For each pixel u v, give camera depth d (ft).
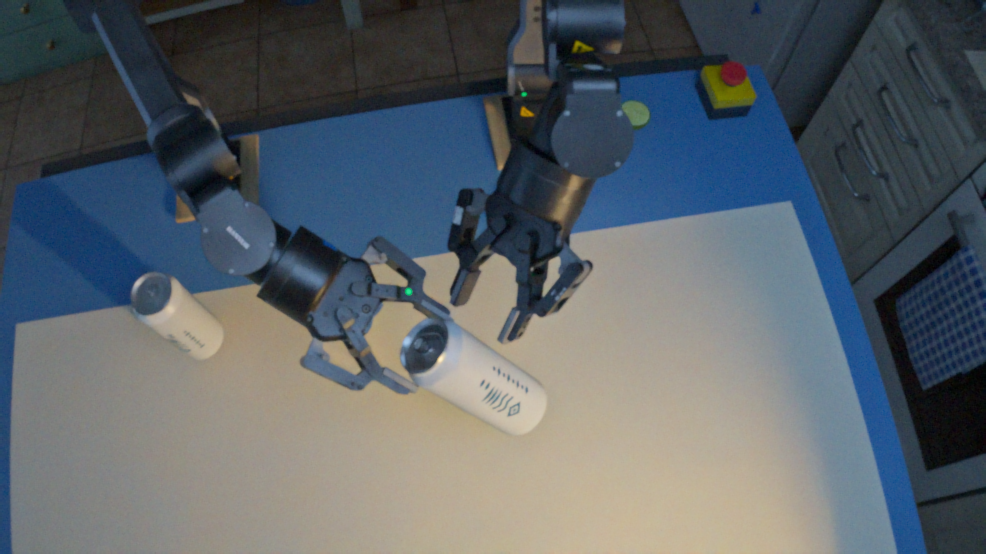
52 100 7.296
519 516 2.637
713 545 2.571
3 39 6.634
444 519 2.634
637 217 3.173
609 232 3.138
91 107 7.220
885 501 2.610
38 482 2.654
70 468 2.688
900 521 2.569
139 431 2.766
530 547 2.587
